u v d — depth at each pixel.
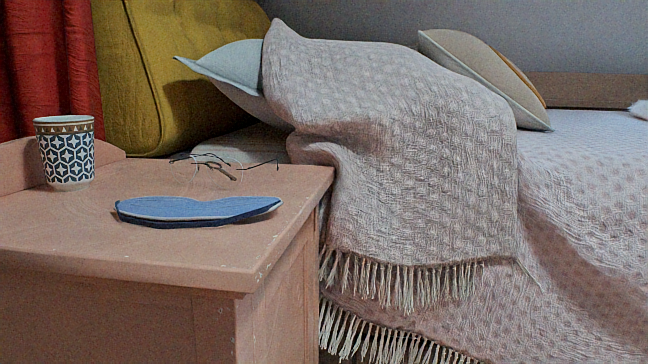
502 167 0.785
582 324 0.838
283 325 0.636
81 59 0.770
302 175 0.746
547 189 0.788
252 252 0.422
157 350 0.456
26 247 0.425
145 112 0.903
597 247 0.777
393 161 0.832
